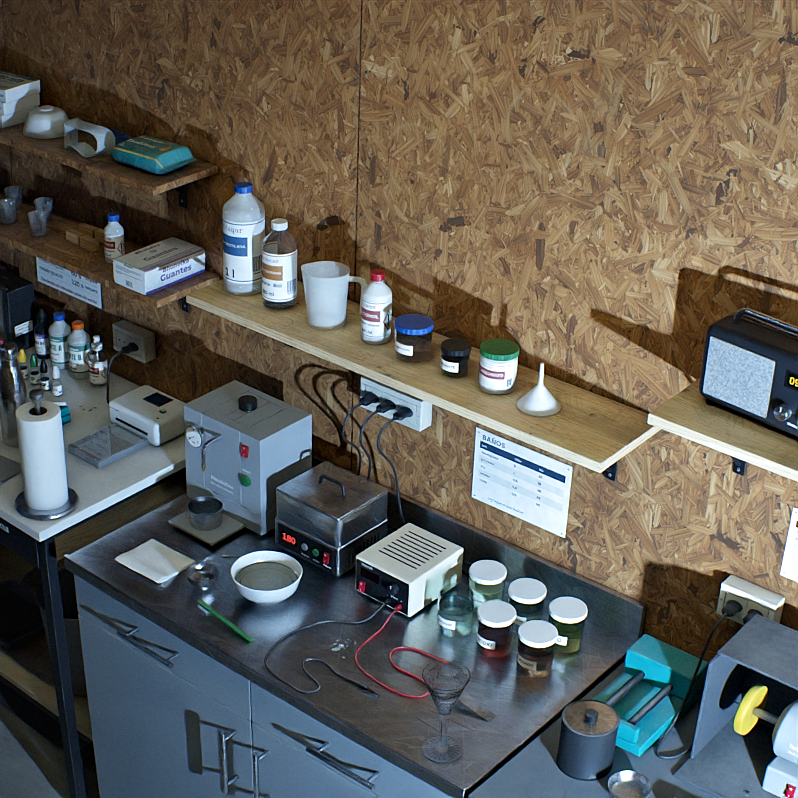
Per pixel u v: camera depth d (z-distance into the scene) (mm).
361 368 2942
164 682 3154
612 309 2777
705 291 2628
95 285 3795
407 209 3021
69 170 3712
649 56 2531
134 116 3474
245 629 3005
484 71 2773
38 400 3166
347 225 3146
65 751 3563
